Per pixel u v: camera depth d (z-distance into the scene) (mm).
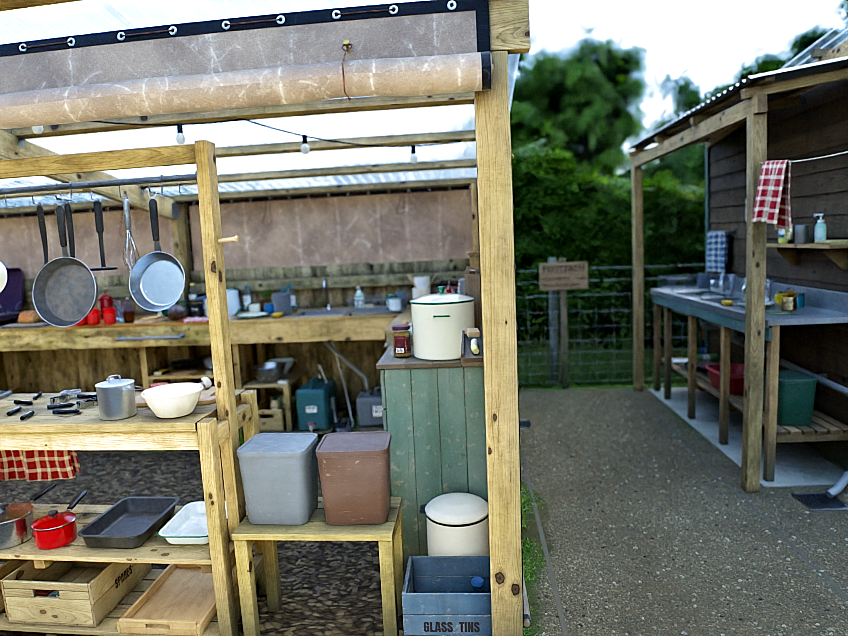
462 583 2190
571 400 5085
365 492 1992
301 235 4812
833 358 3363
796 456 3546
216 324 2050
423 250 4743
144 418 2002
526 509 3073
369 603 2316
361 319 4143
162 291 2020
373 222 4749
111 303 4795
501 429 1760
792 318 3115
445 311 2428
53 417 2058
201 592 2285
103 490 3551
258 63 1686
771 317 3186
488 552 2290
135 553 2050
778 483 3185
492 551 1808
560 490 3283
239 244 4864
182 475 3758
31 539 2172
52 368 5100
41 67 1740
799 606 2128
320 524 2029
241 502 2160
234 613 2047
